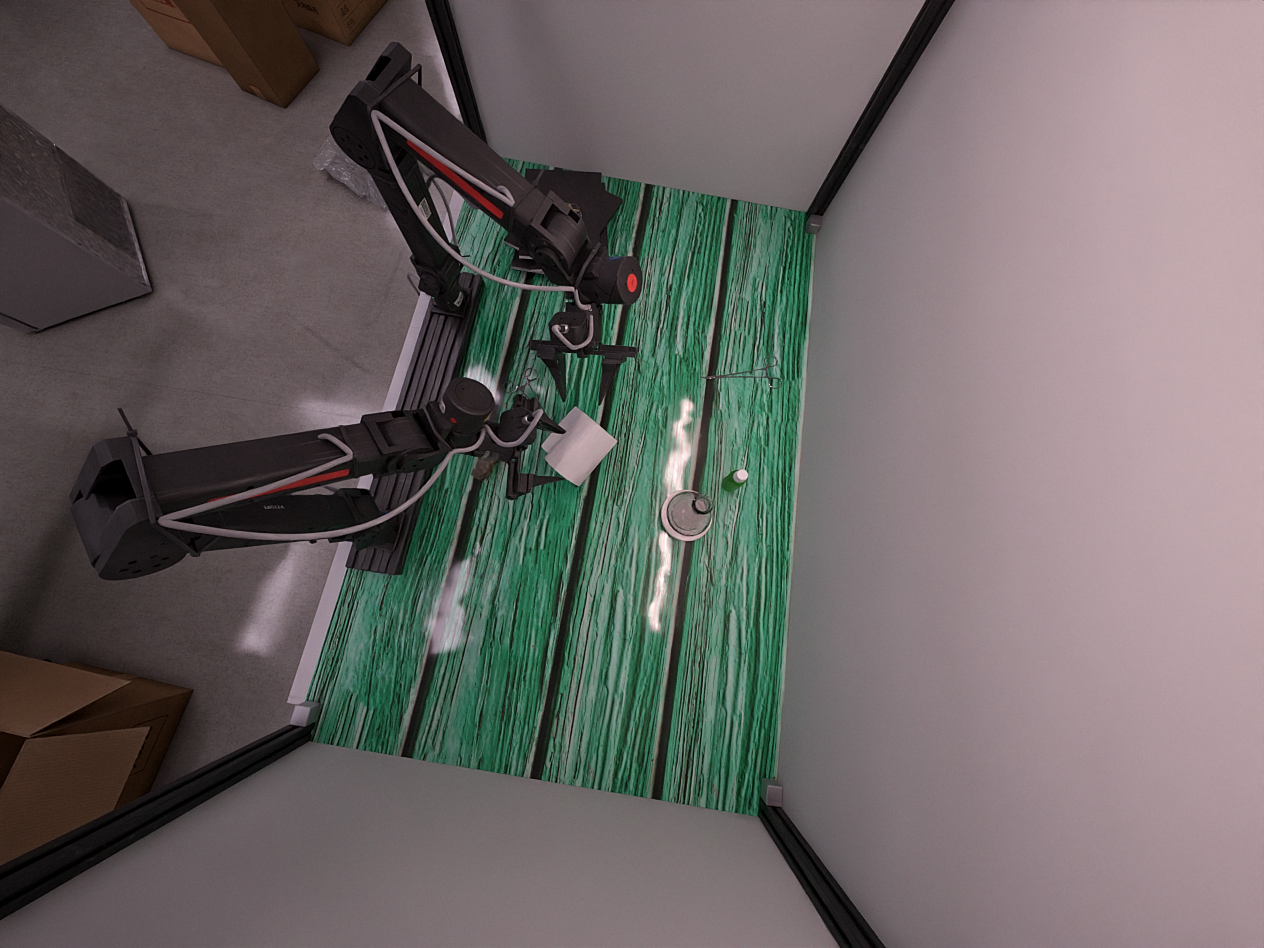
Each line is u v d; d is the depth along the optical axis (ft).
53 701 3.466
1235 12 0.944
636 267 1.924
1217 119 0.943
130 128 5.995
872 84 2.458
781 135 2.810
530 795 2.175
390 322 5.501
